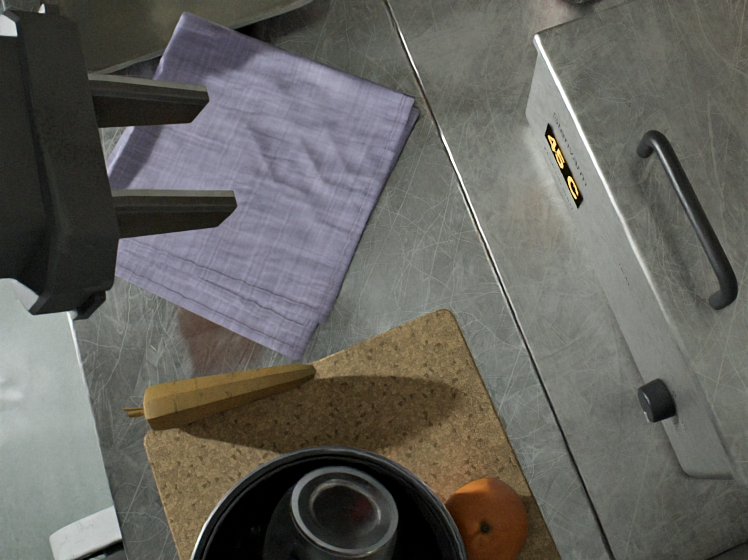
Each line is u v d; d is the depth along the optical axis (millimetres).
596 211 571
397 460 593
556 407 609
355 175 669
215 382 590
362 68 707
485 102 696
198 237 650
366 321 632
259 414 605
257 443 597
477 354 623
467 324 631
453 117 691
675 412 549
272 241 650
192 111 382
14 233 286
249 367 620
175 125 685
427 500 514
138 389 614
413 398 609
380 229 658
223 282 638
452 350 621
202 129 683
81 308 317
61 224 292
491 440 598
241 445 597
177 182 667
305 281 639
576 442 600
